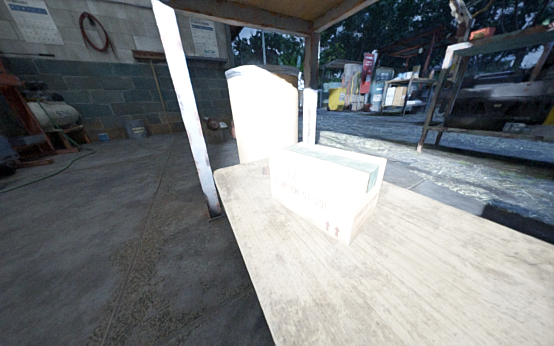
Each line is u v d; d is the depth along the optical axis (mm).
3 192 1046
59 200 919
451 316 203
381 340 186
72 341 353
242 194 496
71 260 546
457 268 258
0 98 1813
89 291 449
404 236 321
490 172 1004
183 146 2000
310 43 686
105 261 536
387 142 1757
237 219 391
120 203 860
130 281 470
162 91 2839
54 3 2032
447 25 5463
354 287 239
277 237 333
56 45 2136
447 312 207
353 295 229
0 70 1572
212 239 602
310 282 248
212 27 2909
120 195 940
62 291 453
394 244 305
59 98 2187
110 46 2373
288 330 198
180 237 619
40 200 929
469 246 294
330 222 318
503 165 1088
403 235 323
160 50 2661
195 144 577
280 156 382
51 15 2047
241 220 387
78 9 2136
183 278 471
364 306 217
